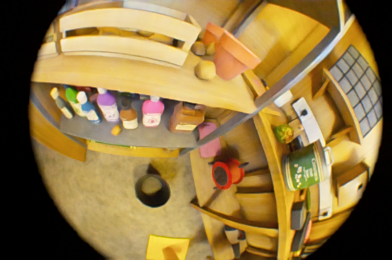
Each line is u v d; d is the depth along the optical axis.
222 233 0.439
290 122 0.558
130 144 0.366
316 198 0.200
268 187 0.574
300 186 0.150
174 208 0.606
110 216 0.238
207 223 0.480
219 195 0.690
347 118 0.145
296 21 0.296
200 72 0.183
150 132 0.453
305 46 0.411
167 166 0.825
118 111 0.343
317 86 0.381
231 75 0.238
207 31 0.287
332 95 0.261
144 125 0.442
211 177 0.765
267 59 0.608
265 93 0.254
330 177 0.175
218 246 0.321
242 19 0.358
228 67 0.217
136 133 0.409
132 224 0.310
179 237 0.404
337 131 0.232
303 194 0.190
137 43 0.110
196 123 0.456
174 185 0.749
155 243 0.256
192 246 0.356
